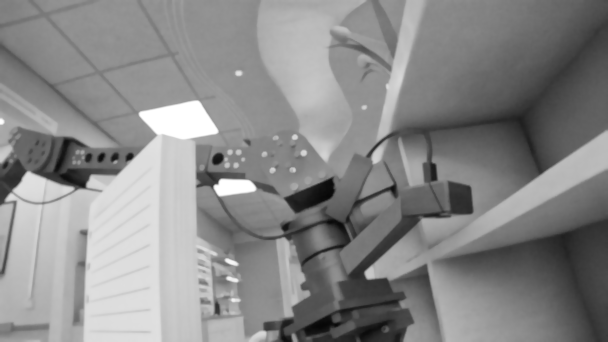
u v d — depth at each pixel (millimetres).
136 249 163
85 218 2632
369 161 339
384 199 323
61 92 2462
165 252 147
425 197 241
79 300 2328
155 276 143
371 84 2692
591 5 217
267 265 6995
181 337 137
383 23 635
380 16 629
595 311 289
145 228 159
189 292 148
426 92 311
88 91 2518
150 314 141
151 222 155
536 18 226
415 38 242
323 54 2333
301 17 1993
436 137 384
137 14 1938
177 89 2704
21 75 2082
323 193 373
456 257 334
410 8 233
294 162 354
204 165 397
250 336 6525
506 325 303
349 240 334
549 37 247
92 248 224
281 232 7289
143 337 143
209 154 402
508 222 178
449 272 329
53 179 462
